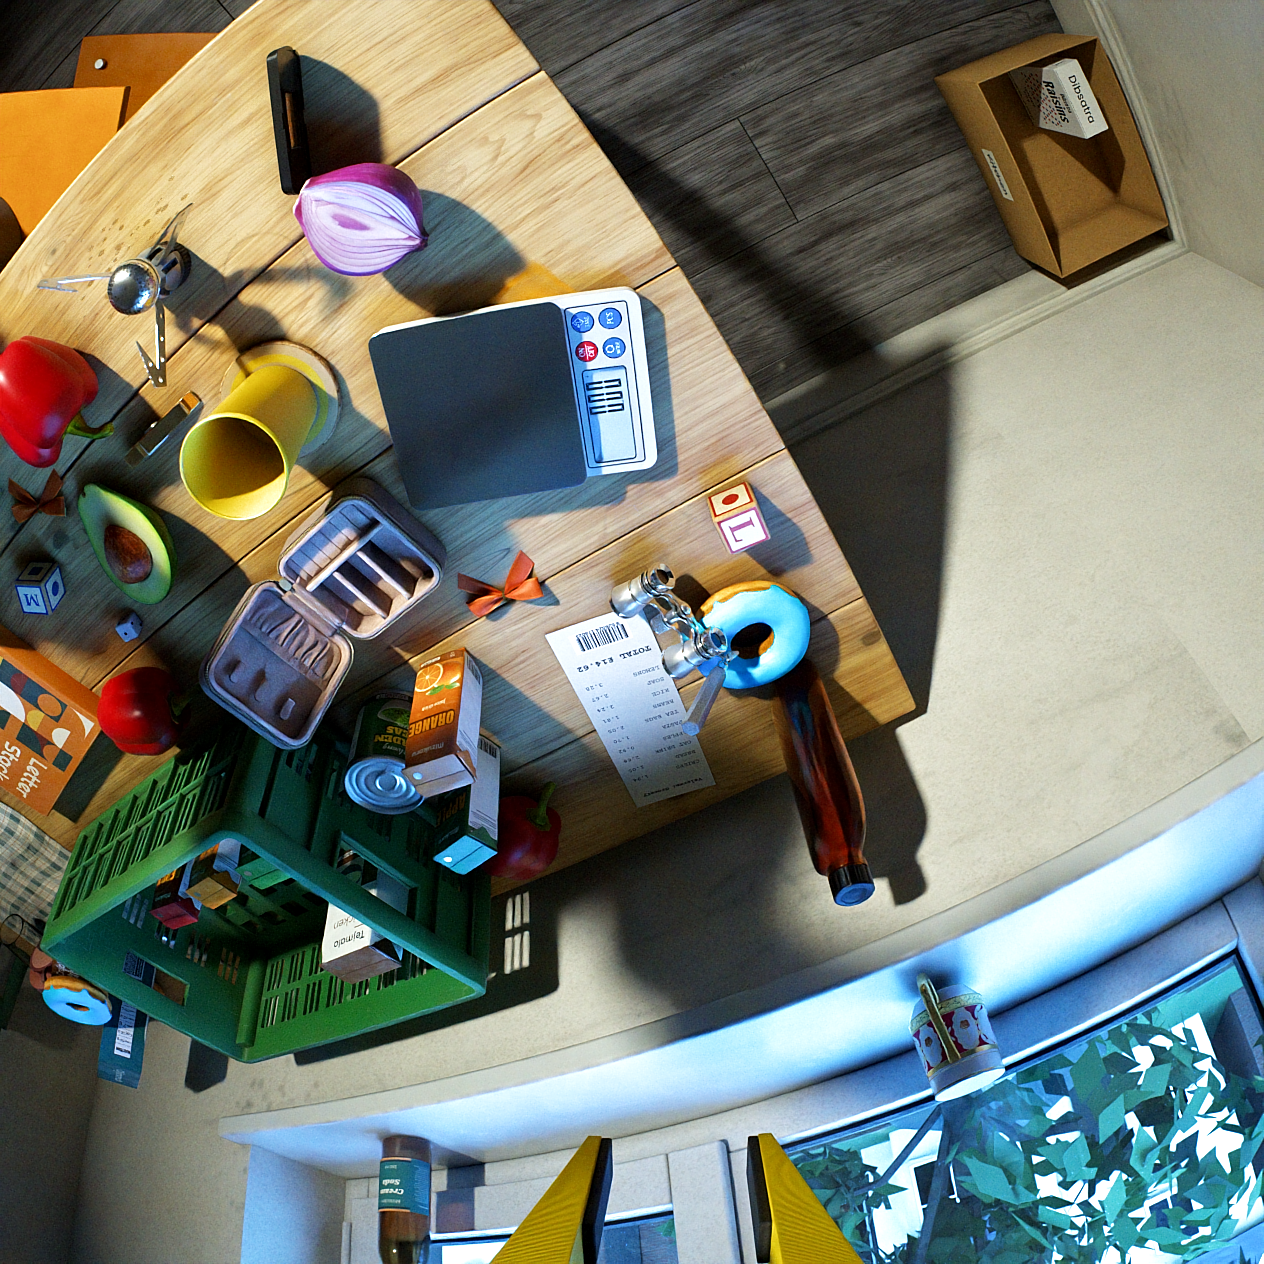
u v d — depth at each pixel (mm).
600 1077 691
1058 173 1033
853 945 662
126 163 389
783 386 1300
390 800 666
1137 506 769
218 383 504
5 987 1009
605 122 1005
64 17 736
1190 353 851
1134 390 875
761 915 735
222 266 450
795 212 1106
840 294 1196
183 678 669
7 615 606
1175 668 632
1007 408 997
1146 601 694
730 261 1158
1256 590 615
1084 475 844
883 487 1038
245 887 853
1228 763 511
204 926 887
